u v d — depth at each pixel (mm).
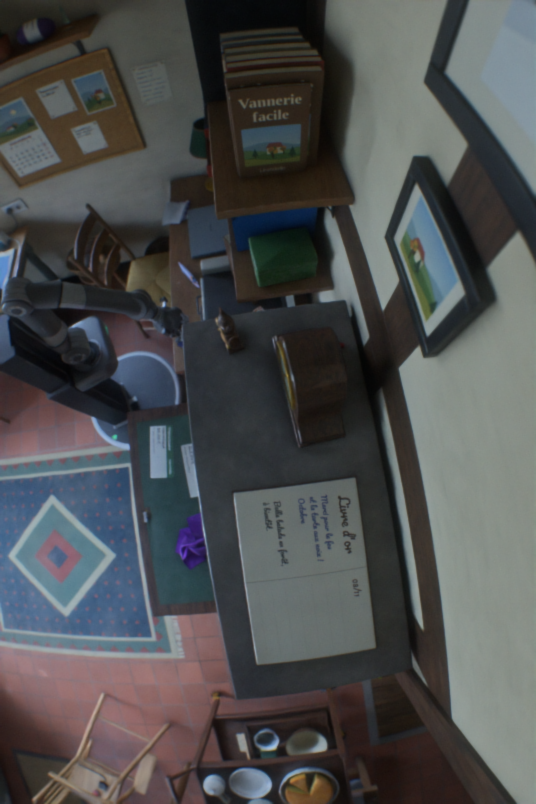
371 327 749
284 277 1003
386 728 1724
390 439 748
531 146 189
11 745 1594
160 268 1925
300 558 717
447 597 517
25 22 688
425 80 274
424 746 1676
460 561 466
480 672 397
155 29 890
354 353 833
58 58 877
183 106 1290
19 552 1965
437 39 225
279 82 477
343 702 1779
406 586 740
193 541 1247
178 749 1681
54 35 726
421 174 353
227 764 1118
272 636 678
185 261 1578
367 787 1287
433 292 415
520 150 202
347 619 686
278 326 849
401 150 420
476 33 183
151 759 1418
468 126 243
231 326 730
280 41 513
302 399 644
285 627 683
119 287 2403
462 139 285
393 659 674
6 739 1603
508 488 339
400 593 710
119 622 1885
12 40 730
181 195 1681
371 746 1716
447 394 460
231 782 1088
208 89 719
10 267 1577
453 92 242
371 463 776
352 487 751
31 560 1956
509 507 339
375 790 1261
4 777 1505
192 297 1533
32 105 1025
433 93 272
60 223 1801
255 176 682
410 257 457
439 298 403
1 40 640
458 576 475
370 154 530
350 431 792
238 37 515
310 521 735
